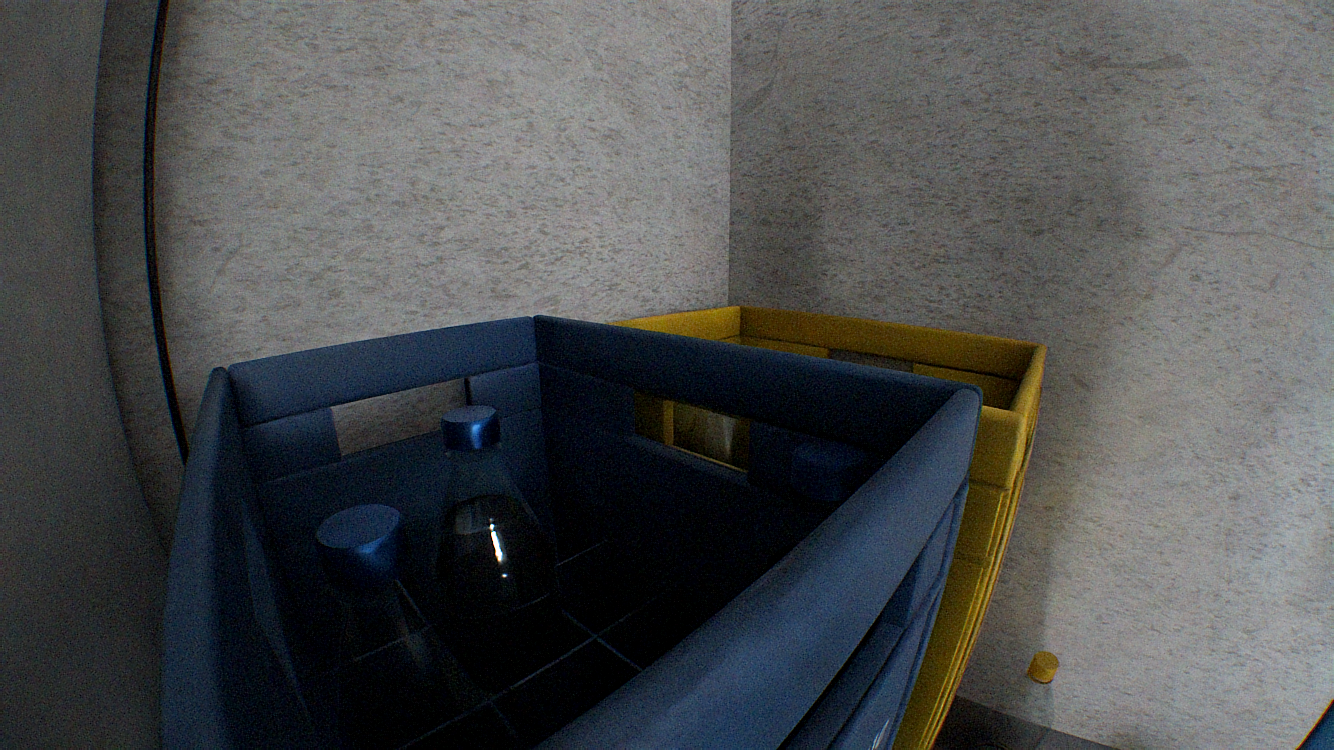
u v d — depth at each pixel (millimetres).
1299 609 278
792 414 265
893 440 230
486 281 436
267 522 259
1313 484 272
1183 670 375
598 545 398
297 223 296
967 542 249
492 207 425
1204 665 357
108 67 150
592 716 53
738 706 64
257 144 257
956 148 480
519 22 396
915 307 552
